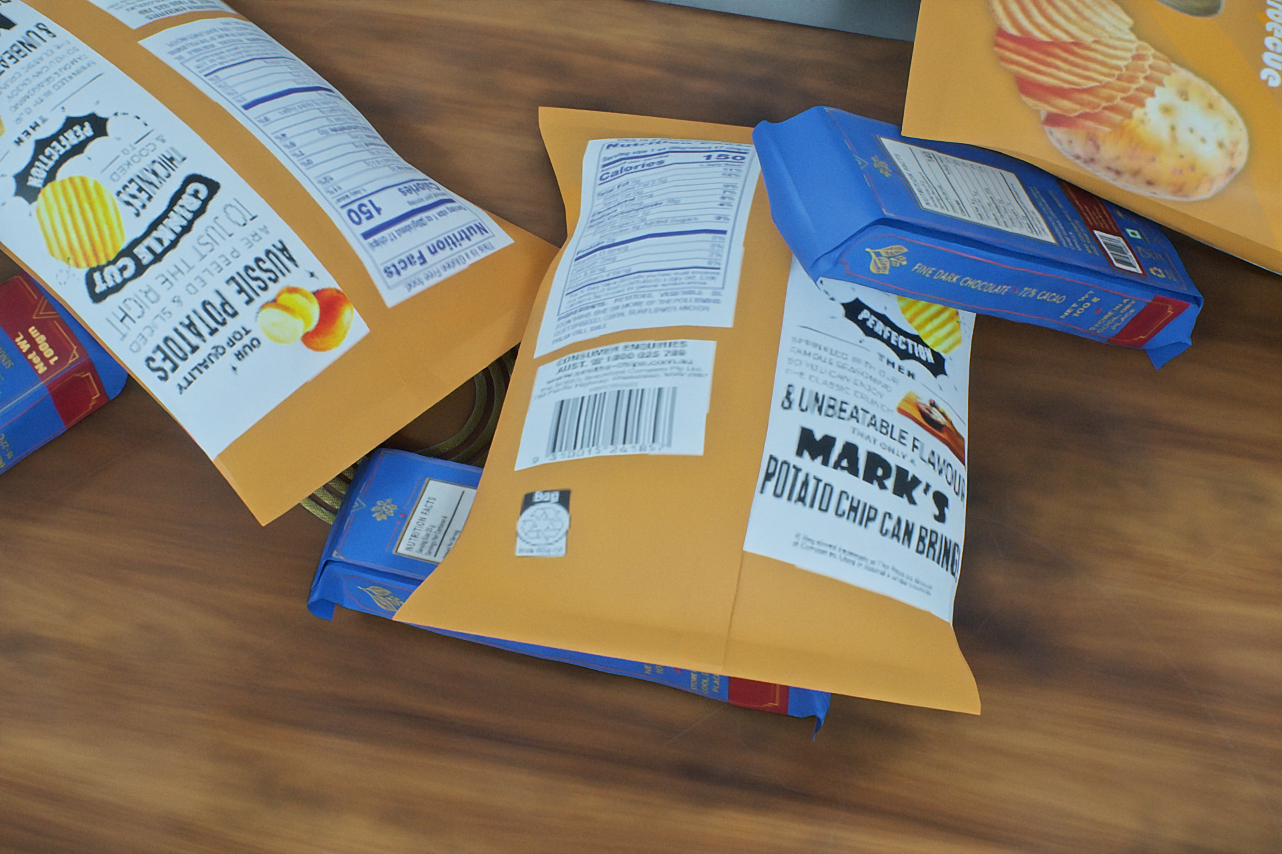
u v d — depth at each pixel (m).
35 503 0.563
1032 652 0.531
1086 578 0.539
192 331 0.527
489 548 0.478
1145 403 0.560
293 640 0.542
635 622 0.469
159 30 0.569
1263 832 0.506
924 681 0.461
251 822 0.521
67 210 0.539
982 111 0.518
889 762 0.520
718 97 0.611
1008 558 0.542
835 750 0.522
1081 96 0.519
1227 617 0.532
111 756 0.530
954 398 0.514
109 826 0.522
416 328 0.550
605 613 0.470
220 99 0.556
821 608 0.468
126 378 0.571
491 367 0.572
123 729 0.533
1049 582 0.539
